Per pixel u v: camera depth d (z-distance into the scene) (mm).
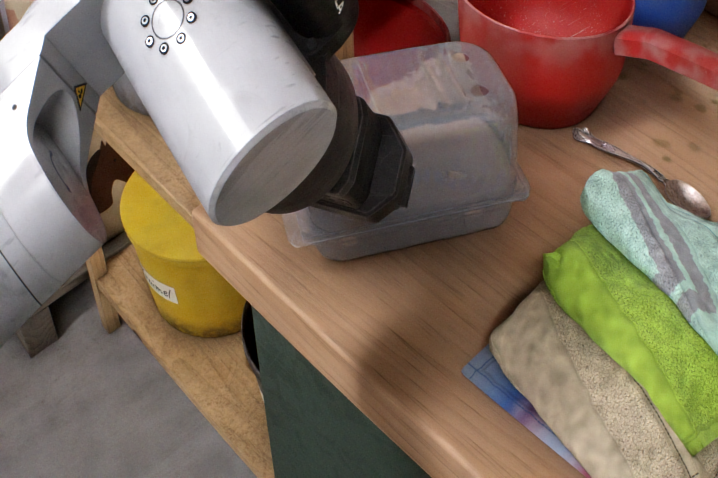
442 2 1291
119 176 1827
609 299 526
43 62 347
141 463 1638
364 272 643
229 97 327
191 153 337
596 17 797
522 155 733
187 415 1719
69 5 346
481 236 665
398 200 533
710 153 731
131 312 1717
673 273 518
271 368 805
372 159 518
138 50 346
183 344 1656
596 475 498
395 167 523
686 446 481
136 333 1697
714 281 526
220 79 329
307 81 341
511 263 644
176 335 1672
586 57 686
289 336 645
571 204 688
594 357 528
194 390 1578
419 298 623
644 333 510
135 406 1736
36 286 350
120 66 402
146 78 346
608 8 778
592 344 536
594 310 525
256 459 1471
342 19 403
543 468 519
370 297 625
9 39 348
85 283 1987
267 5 391
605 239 575
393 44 1261
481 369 574
